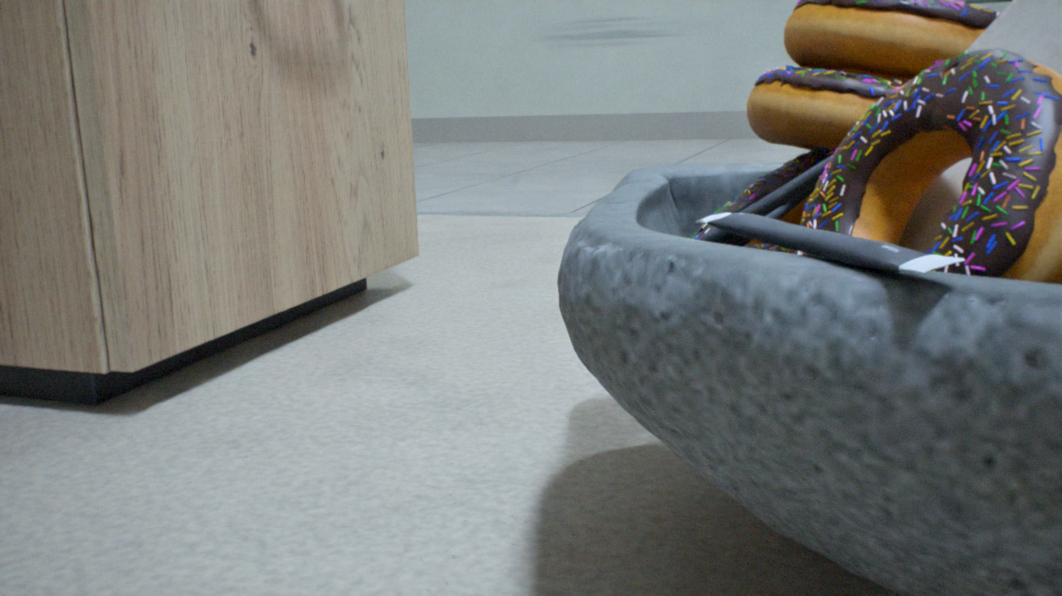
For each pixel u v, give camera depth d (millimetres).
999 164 264
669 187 530
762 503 326
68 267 615
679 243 308
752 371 276
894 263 243
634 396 328
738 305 276
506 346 767
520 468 528
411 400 646
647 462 530
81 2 573
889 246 253
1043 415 224
